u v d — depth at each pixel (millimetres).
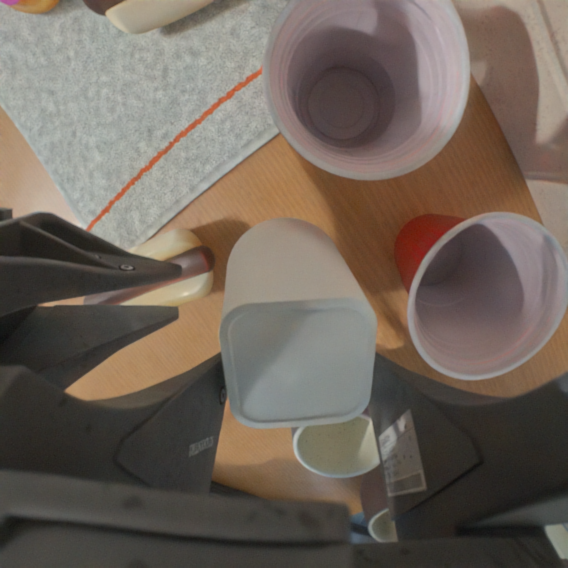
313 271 130
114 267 131
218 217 279
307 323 112
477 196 240
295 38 132
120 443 55
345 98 226
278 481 379
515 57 161
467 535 56
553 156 179
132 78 244
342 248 272
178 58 234
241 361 116
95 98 253
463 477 55
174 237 244
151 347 336
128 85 246
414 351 293
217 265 294
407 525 83
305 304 108
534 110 172
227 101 242
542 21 136
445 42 119
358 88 222
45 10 224
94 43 237
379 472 298
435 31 119
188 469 87
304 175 257
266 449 361
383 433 107
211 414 113
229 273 158
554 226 220
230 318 109
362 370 120
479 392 298
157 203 278
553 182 193
